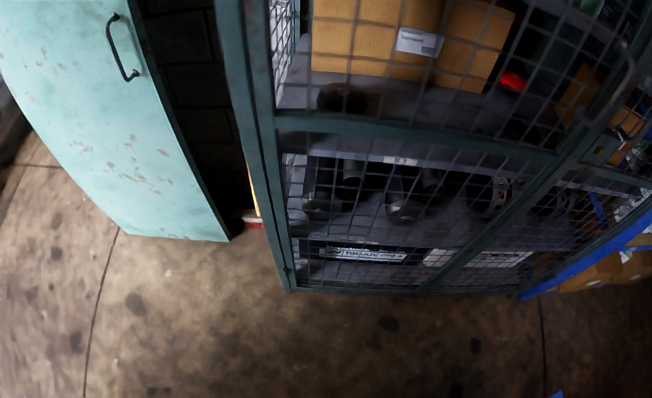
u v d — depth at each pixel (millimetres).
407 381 1089
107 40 423
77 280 1146
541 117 653
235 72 342
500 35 516
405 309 1268
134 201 1042
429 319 1246
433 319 1246
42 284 1075
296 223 852
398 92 627
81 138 709
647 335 1100
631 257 1001
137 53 510
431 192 813
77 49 453
